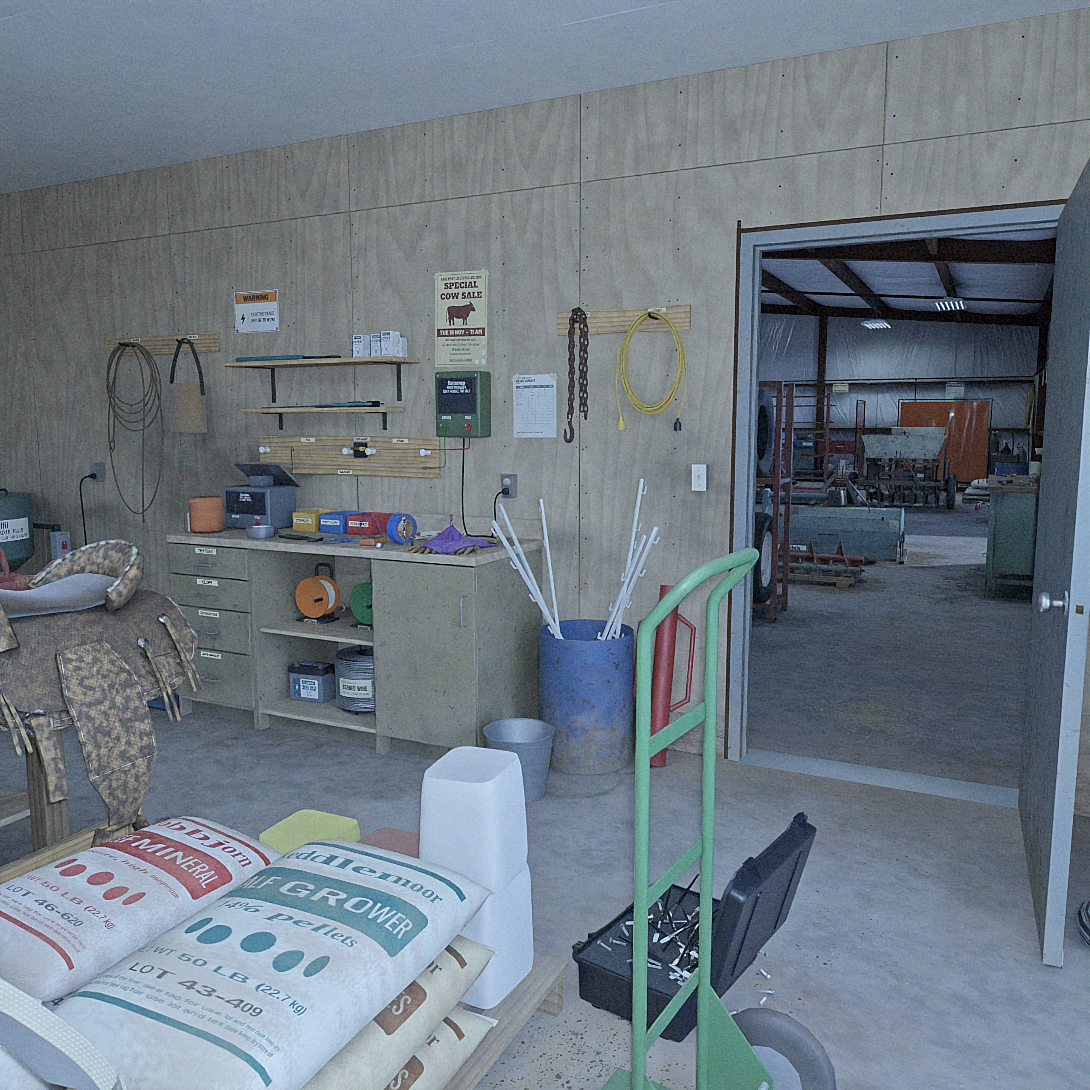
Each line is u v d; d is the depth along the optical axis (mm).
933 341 20071
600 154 3835
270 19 3116
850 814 3357
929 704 4643
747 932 2069
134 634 2454
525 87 3766
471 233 4146
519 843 2165
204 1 2979
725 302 3678
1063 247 2901
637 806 1546
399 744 3993
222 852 2000
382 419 4473
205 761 3891
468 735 3731
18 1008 1014
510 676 3957
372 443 4501
